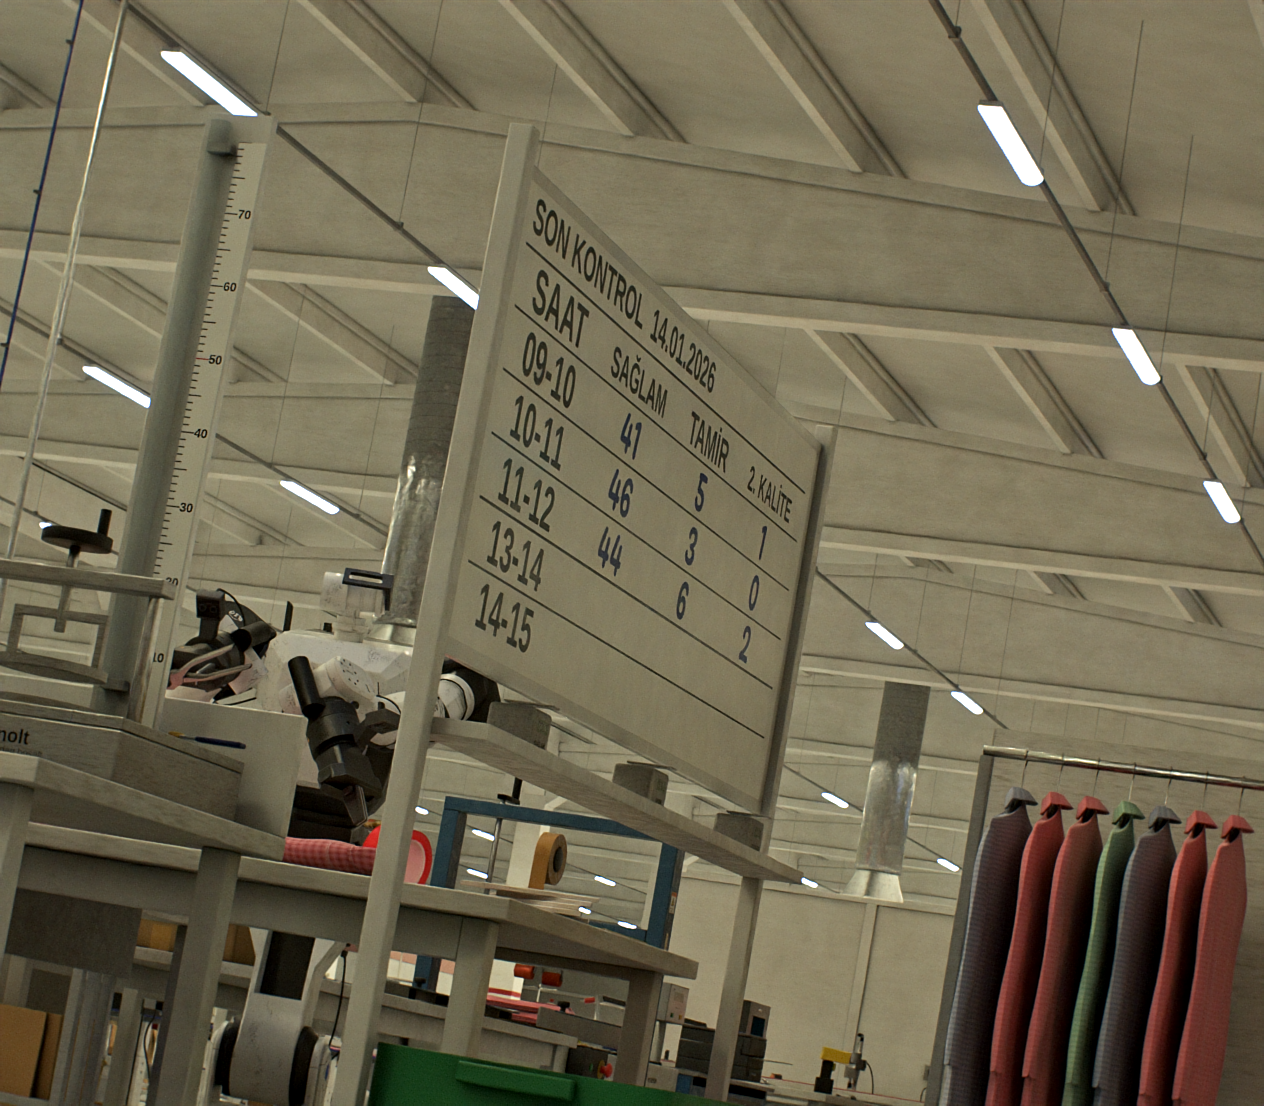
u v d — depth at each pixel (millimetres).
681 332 4624
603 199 25858
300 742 4344
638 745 4647
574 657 4358
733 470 4919
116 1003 12806
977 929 7554
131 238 27027
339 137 26653
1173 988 7468
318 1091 5667
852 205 25242
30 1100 6787
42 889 4681
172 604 4348
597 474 4364
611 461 4410
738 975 5210
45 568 4155
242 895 4588
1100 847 7856
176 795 4130
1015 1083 7629
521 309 4043
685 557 4750
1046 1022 7514
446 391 29402
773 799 5259
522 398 4079
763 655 5170
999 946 7700
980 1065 7665
